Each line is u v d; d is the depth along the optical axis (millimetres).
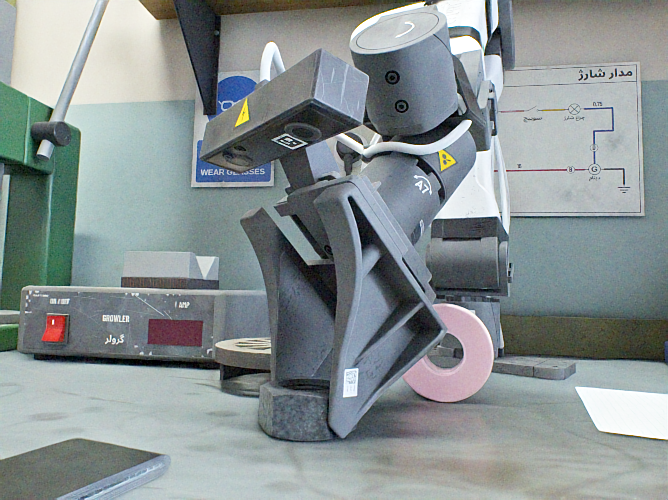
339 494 182
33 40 810
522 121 666
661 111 644
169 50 769
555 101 661
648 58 654
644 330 609
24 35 814
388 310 260
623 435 269
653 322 608
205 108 724
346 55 722
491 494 185
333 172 257
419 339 265
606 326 616
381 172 292
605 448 245
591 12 671
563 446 247
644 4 661
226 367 405
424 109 280
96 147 772
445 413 309
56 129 606
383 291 258
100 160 769
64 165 676
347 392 243
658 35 655
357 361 246
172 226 740
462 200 504
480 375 333
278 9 732
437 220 505
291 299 298
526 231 658
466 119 298
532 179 657
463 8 447
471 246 484
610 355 613
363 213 230
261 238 293
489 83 357
